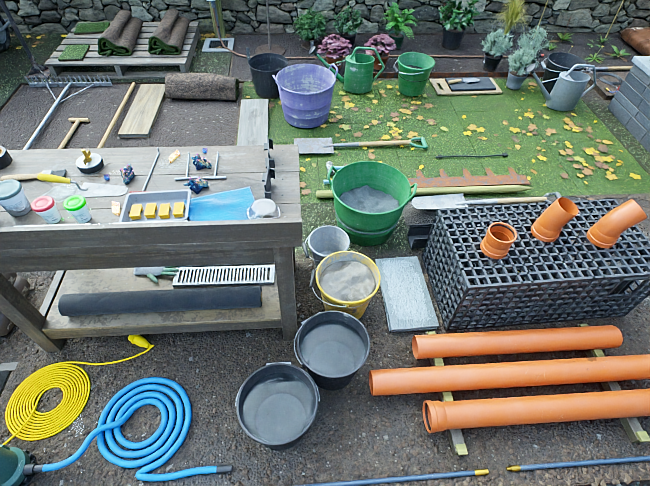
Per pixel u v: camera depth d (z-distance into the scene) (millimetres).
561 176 2950
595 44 4442
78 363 1938
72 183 1578
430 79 3772
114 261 1503
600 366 1837
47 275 2253
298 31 4037
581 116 3480
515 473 1684
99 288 1978
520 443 1760
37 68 3639
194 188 1543
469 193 2768
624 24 4582
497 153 3108
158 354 1978
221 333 2056
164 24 3685
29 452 1681
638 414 1740
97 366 1931
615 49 4262
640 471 1700
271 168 1557
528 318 2105
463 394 1892
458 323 2057
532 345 1915
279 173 1651
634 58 3237
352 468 1679
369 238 2387
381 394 1781
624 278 1880
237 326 1929
